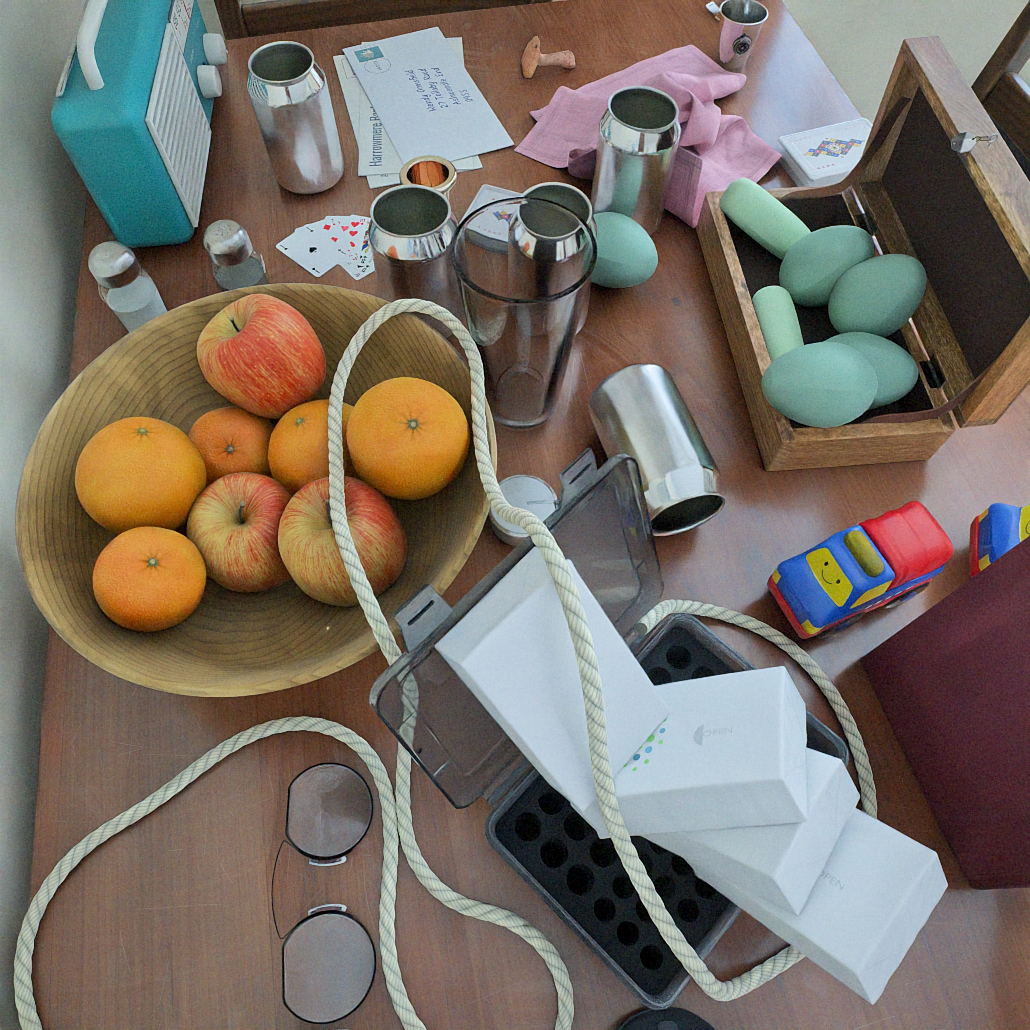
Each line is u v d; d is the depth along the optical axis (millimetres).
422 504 515
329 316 536
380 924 421
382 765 462
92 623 428
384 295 583
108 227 689
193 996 409
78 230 734
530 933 418
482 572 529
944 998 410
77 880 436
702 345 626
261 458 511
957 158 529
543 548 329
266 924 426
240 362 470
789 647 497
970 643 389
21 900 459
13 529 529
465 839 448
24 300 602
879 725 481
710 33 839
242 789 461
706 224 658
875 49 1411
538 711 332
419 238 529
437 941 423
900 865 330
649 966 402
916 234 597
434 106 768
